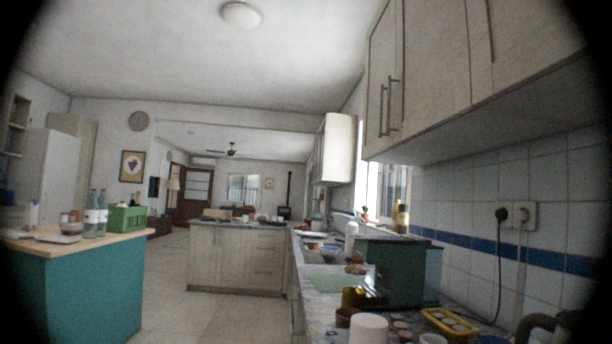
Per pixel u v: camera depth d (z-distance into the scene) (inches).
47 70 116.25
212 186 364.68
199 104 160.99
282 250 134.79
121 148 155.29
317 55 98.53
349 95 133.56
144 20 80.76
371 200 105.85
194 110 160.46
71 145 129.25
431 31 29.29
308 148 278.82
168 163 317.30
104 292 67.45
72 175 131.73
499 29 18.50
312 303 37.39
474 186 38.96
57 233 63.47
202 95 147.82
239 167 389.75
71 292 54.45
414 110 32.86
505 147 33.18
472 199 39.17
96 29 84.69
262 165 392.39
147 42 94.24
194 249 131.73
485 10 19.67
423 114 29.92
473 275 37.05
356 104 118.98
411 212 58.86
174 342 82.69
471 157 40.15
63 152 123.87
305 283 46.40
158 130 243.86
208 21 81.42
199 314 106.35
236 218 153.83
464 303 38.13
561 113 20.11
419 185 56.27
